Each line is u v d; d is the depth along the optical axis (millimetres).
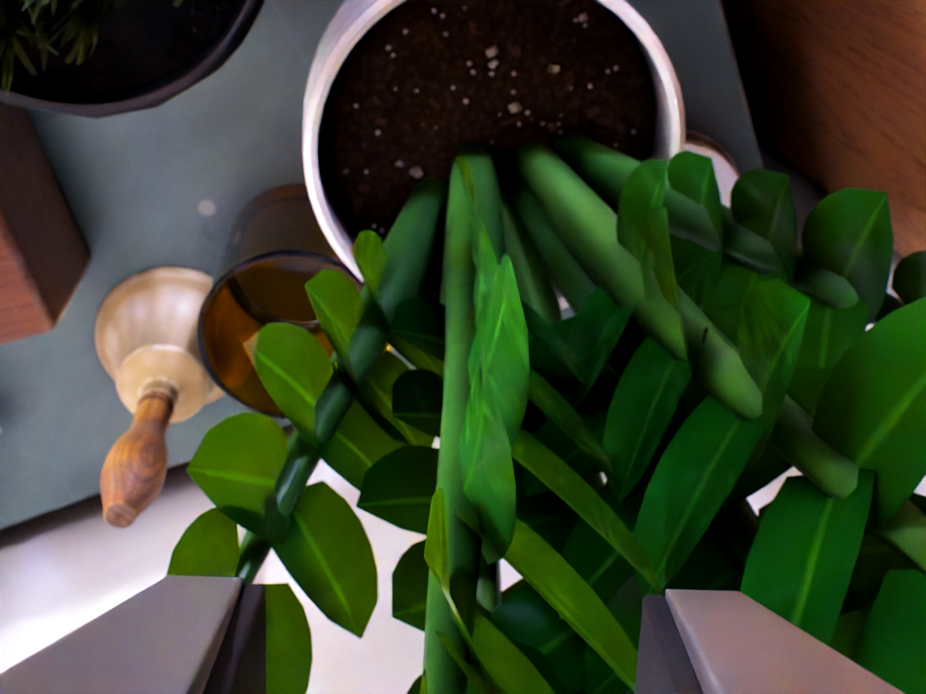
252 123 539
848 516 245
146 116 533
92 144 536
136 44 390
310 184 421
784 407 277
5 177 472
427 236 420
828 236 337
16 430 602
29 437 605
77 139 534
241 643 87
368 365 363
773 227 356
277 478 316
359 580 314
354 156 446
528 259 419
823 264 347
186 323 551
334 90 433
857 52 505
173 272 565
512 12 426
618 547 273
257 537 301
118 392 540
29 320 480
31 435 605
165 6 385
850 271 337
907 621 229
